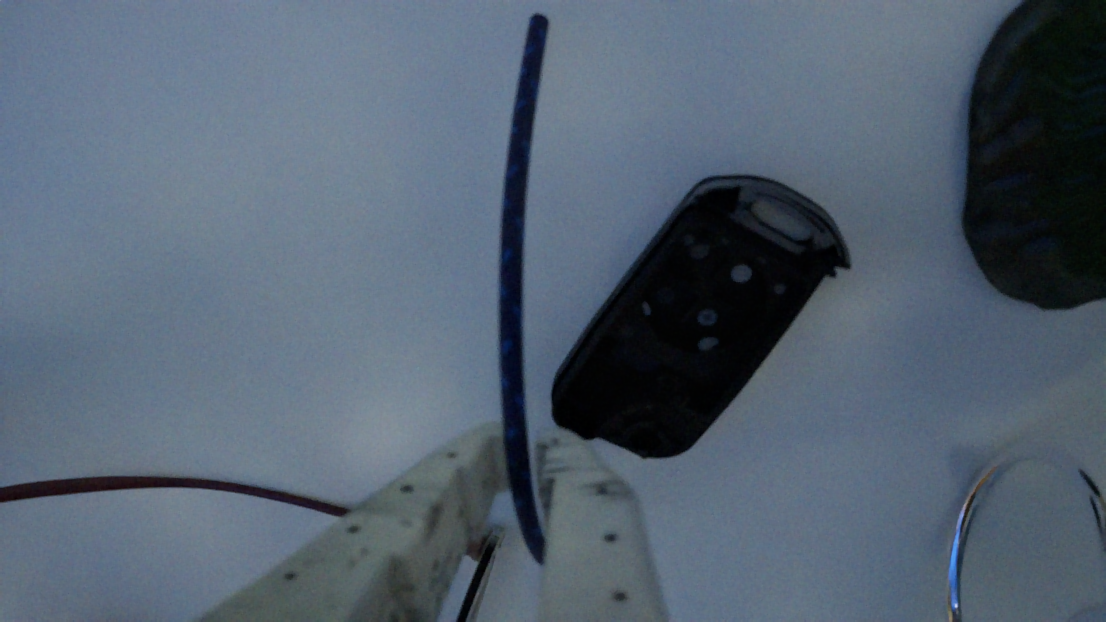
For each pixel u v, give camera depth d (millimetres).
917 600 205
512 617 232
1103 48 121
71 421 210
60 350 196
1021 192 136
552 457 108
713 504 195
